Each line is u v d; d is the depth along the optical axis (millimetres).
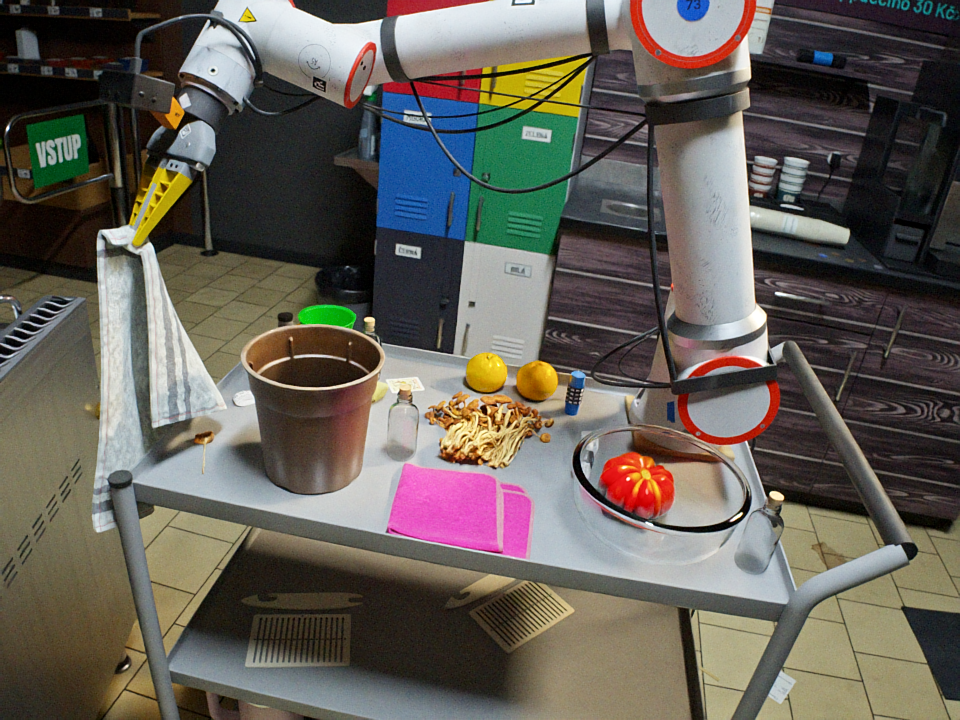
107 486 753
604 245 2060
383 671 976
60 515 1096
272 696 896
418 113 2113
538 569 724
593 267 2096
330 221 3798
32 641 1000
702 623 1838
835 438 809
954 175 1850
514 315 2344
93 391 1213
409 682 964
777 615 706
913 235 1961
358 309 2623
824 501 2357
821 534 2234
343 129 3558
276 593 1080
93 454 1223
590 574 716
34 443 1003
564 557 760
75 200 3187
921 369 2017
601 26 768
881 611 1928
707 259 726
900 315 1923
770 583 751
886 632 1853
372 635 1033
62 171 2695
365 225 3767
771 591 740
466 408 967
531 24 779
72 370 1123
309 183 3725
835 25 2169
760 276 2003
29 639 991
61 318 1080
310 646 996
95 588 1244
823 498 2353
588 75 2108
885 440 2140
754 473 919
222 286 3556
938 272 1906
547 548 770
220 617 1026
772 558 788
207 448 865
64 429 1103
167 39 3526
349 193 3705
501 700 954
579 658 1034
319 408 738
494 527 782
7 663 924
